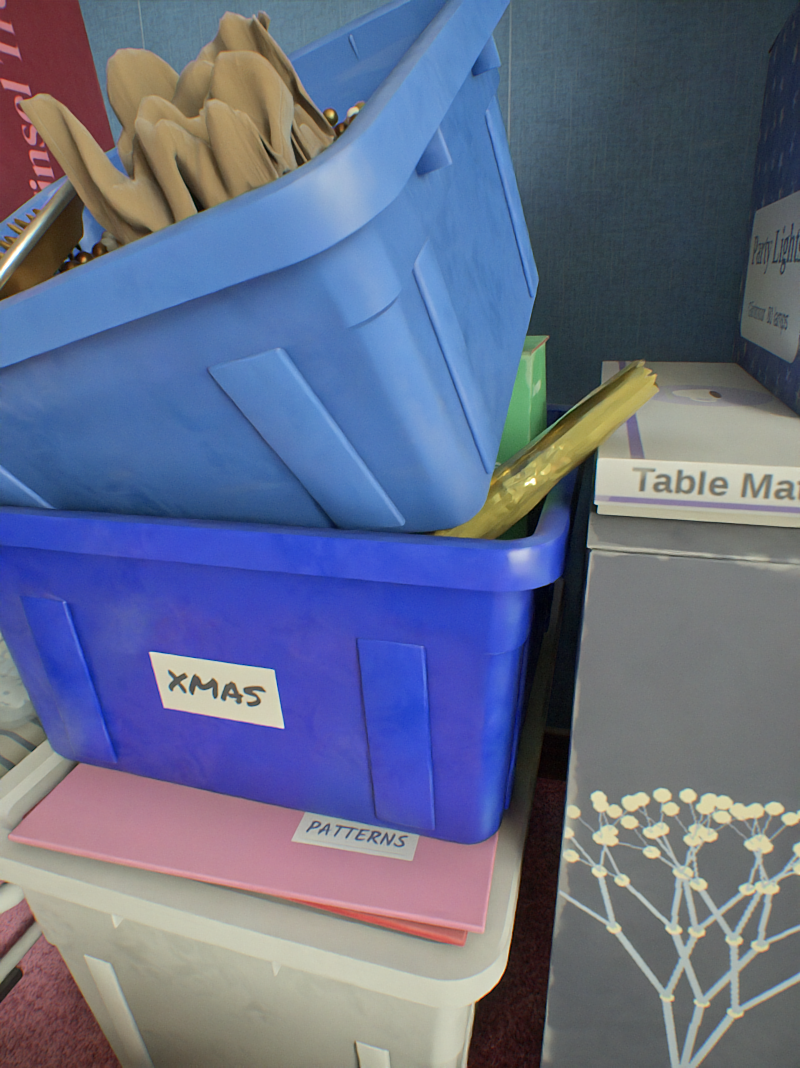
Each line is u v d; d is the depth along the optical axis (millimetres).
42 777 579
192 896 459
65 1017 801
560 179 860
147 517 418
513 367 438
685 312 871
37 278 398
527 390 538
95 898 474
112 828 502
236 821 505
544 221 883
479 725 420
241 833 494
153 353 313
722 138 793
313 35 883
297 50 465
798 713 336
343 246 250
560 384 950
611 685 362
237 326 287
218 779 520
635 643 350
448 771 443
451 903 430
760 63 755
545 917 918
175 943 509
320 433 331
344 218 226
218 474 388
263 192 222
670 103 796
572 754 385
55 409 367
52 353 330
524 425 549
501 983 832
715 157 802
